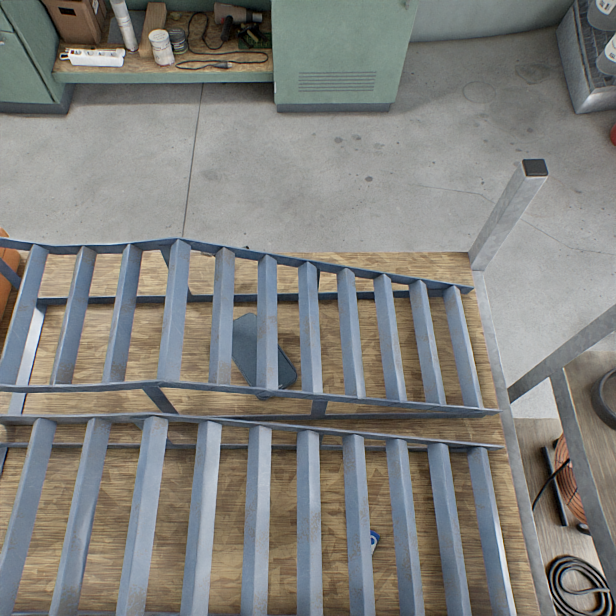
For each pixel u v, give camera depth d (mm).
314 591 548
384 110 2368
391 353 720
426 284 817
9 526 545
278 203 2133
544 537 1023
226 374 631
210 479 568
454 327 791
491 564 634
